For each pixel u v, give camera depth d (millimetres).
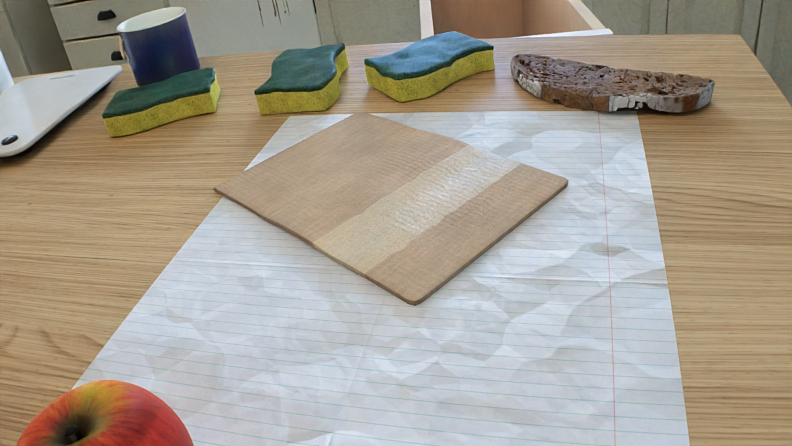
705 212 358
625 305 304
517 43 637
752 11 1835
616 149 431
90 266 396
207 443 266
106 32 2408
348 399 279
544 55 599
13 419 289
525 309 312
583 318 301
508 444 248
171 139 550
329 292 343
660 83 483
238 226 412
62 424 206
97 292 371
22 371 318
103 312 354
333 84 557
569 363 279
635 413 250
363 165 450
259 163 477
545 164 427
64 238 431
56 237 434
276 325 326
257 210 418
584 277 326
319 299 340
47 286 383
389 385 283
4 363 325
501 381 276
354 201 407
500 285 330
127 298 362
